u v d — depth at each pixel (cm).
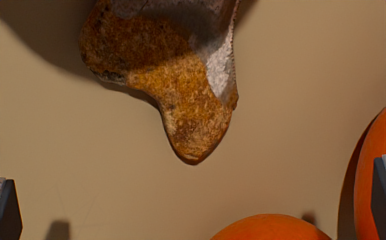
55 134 23.7
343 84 25.6
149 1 21.7
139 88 22.5
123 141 24.4
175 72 22.4
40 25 22.3
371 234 22.7
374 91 26.0
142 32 21.7
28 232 24.8
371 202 15.5
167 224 26.0
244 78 24.6
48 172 24.2
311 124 25.9
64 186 24.5
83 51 21.9
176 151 25.0
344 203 27.5
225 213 26.4
